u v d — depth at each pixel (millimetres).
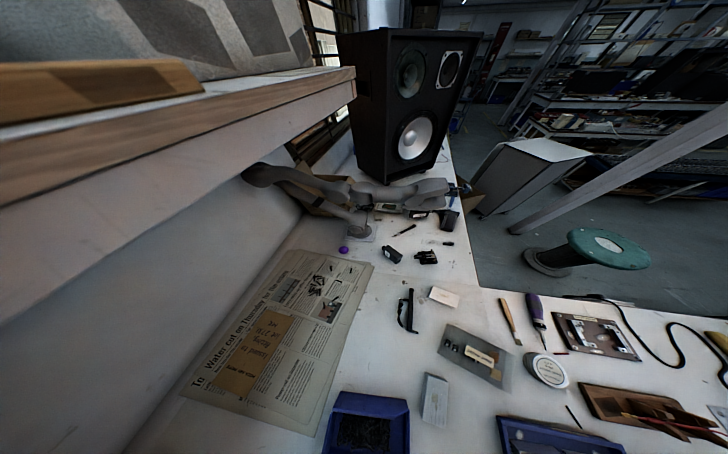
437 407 340
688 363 401
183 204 113
